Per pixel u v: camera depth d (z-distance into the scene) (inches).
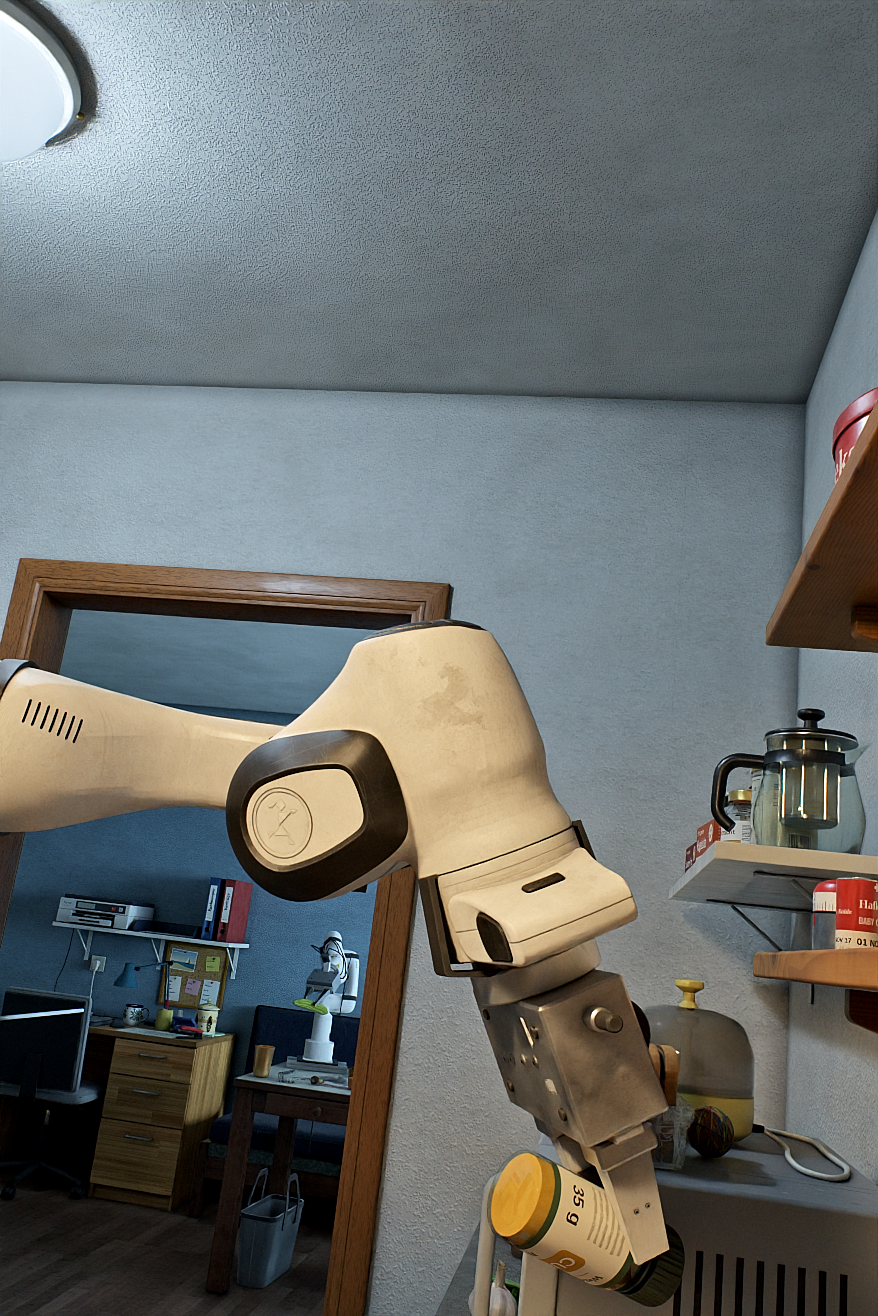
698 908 76.93
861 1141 51.58
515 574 85.94
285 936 226.23
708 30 53.03
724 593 82.96
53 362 93.97
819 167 61.06
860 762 57.61
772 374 82.51
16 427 96.91
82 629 186.44
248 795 22.24
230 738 27.84
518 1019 21.27
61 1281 151.65
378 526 88.88
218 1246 155.53
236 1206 156.87
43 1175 207.33
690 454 86.51
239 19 55.69
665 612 83.24
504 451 89.04
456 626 22.05
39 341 90.67
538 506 87.24
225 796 27.89
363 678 22.13
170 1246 173.16
